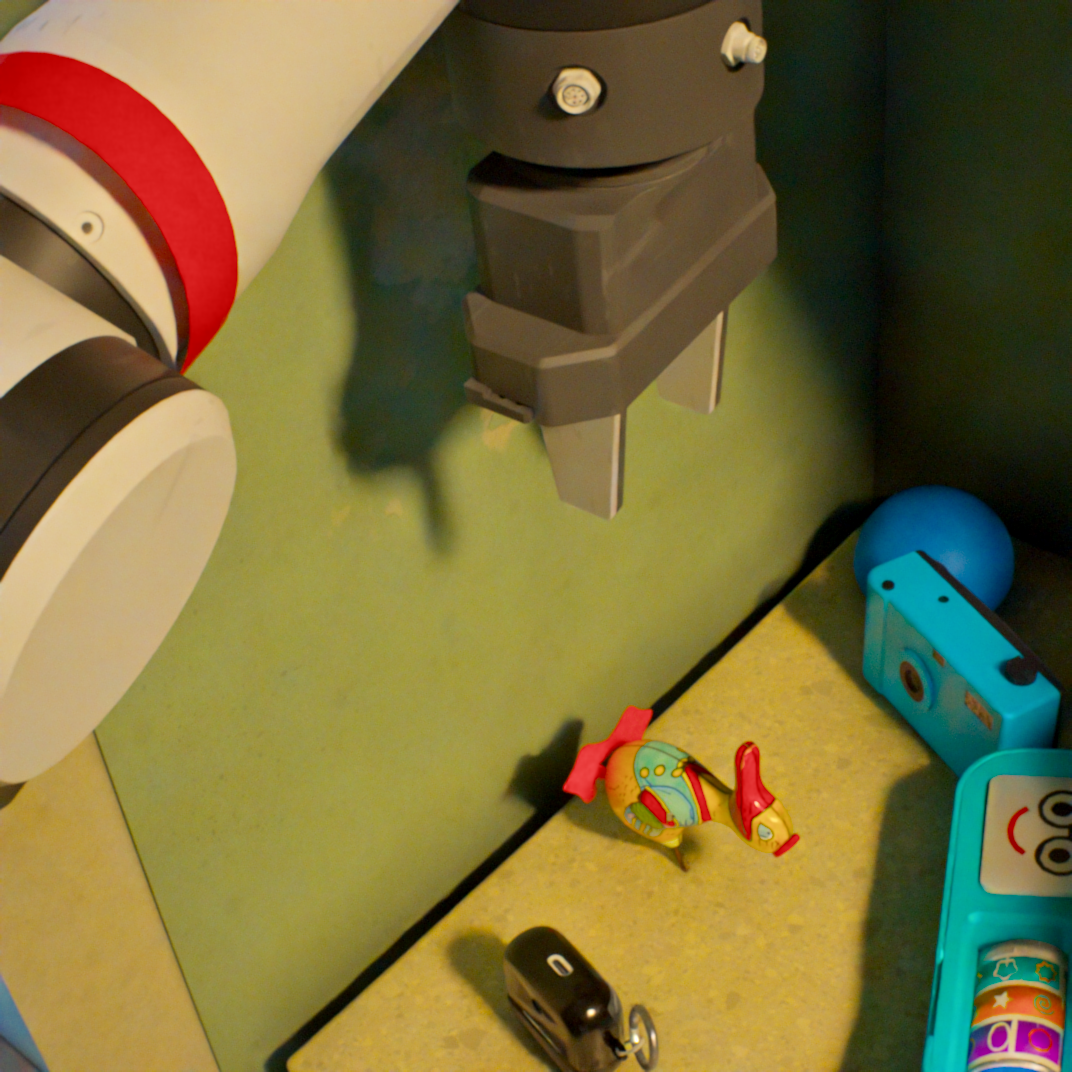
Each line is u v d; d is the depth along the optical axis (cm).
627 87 44.0
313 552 61.6
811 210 79.9
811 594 88.1
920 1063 66.1
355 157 55.8
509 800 78.3
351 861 70.4
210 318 33.2
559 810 78.3
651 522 79.0
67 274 31.0
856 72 78.6
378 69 35.6
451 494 66.6
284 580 60.9
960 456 90.9
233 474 30.3
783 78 73.9
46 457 25.3
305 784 66.2
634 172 47.4
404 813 72.2
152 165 30.9
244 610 59.8
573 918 73.3
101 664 29.3
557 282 48.8
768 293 79.6
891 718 81.0
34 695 27.0
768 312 80.3
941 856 74.2
